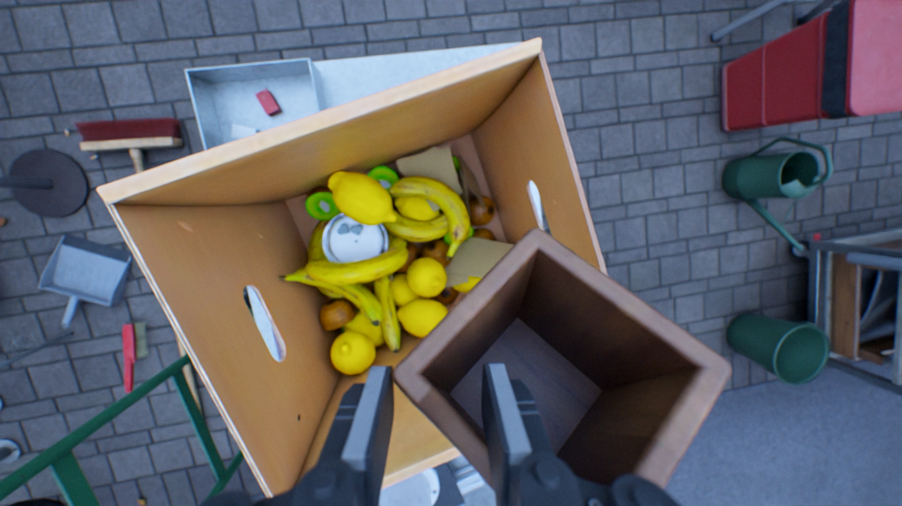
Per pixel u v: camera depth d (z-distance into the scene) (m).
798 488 1.946
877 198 1.744
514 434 0.083
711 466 1.843
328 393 0.457
